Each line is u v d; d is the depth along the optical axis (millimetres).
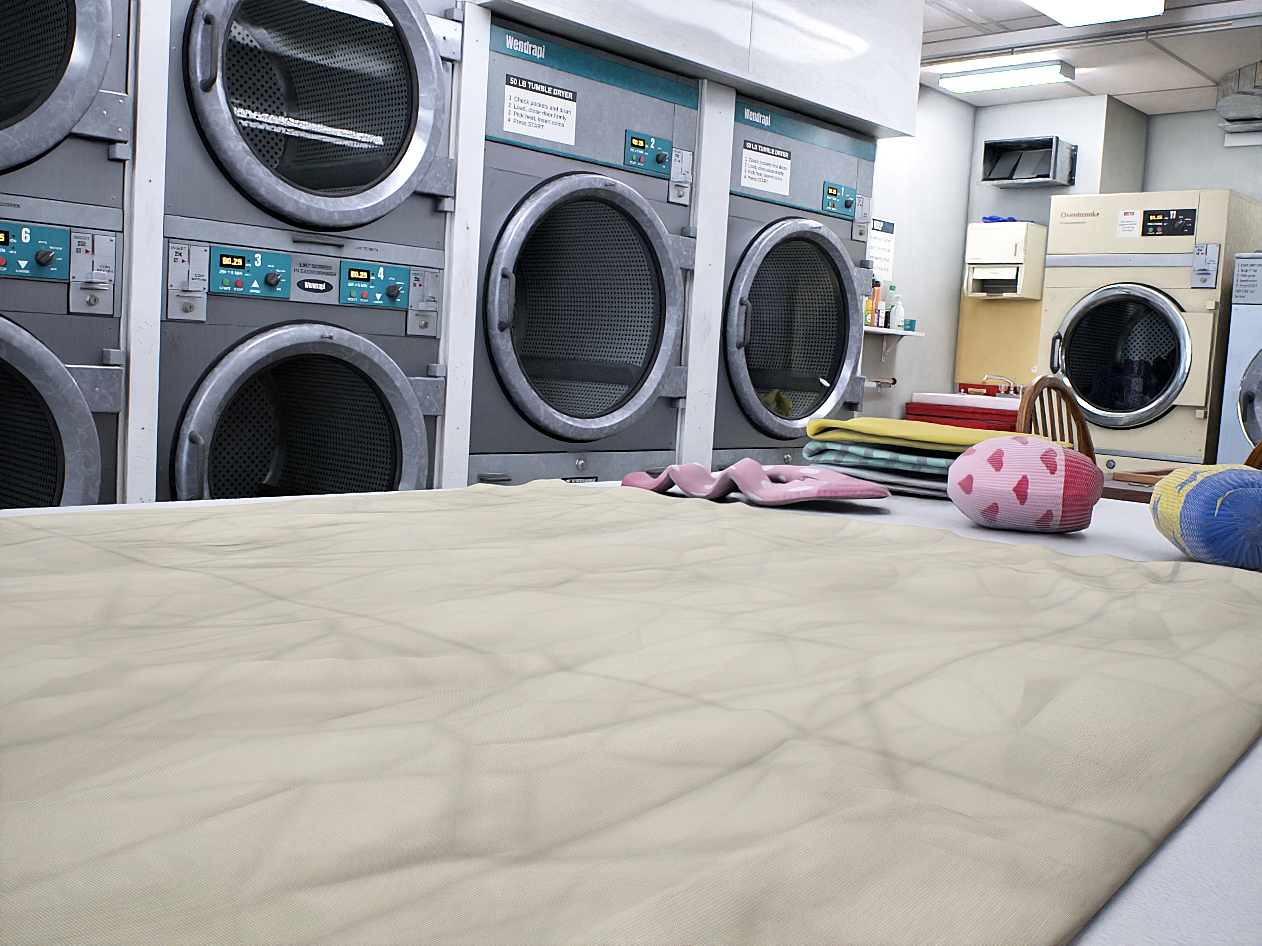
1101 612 478
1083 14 4844
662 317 4324
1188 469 678
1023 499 750
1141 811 264
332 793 229
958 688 336
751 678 335
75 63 2768
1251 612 493
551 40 3832
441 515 633
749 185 4619
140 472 2994
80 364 2885
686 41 4079
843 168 5055
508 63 3717
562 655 347
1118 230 5553
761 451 4841
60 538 497
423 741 268
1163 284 5423
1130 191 6464
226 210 3113
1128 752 298
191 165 3033
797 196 4846
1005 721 312
